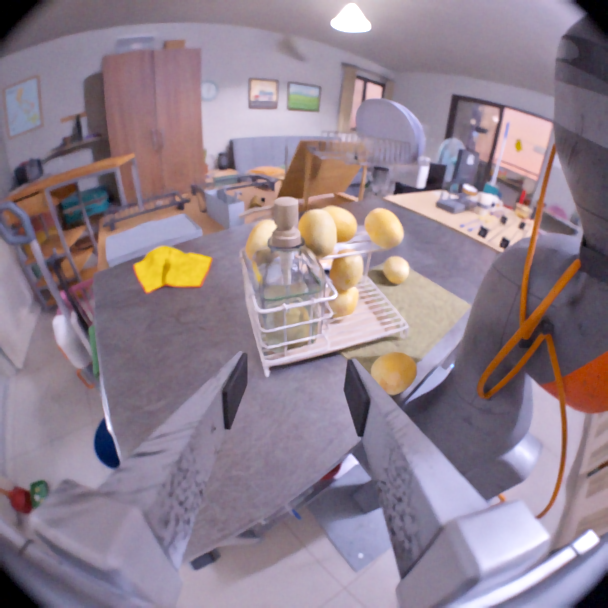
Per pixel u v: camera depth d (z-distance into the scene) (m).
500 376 0.268
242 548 0.666
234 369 0.088
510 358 0.244
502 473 0.278
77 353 0.697
